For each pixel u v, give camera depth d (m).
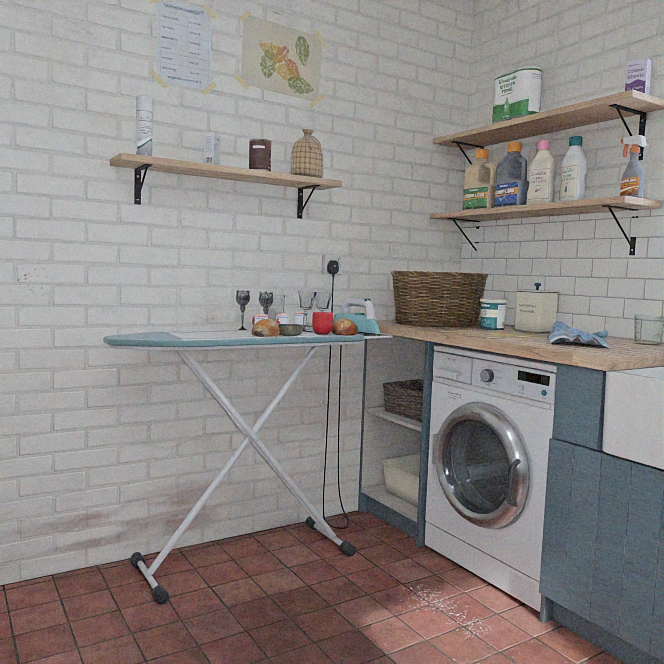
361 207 2.814
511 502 2.077
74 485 2.268
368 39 2.743
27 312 2.129
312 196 2.671
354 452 2.922
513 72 2.625
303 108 2.611
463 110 3.077
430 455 2.536
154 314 2.360
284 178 2.404
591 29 2.504
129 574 2.280
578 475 1.900
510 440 2.121
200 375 2.213
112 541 2.363
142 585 2.204
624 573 1.778
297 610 2.075
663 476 1.675
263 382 2.633
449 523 2.449
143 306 2.338
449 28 2.977
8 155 2.054
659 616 1.693
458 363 2.382
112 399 2.308
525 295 2.571
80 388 2.247
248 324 2.574
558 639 1.960
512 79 2.631
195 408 2.484
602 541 1.835
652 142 2.301
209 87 2.385
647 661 1.788
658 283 2.285
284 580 2.274
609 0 2.434
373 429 2.940
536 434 2.079
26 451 2.170
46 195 2.127
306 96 2.607
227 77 2.421
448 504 2.451
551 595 1.995
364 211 2.823
